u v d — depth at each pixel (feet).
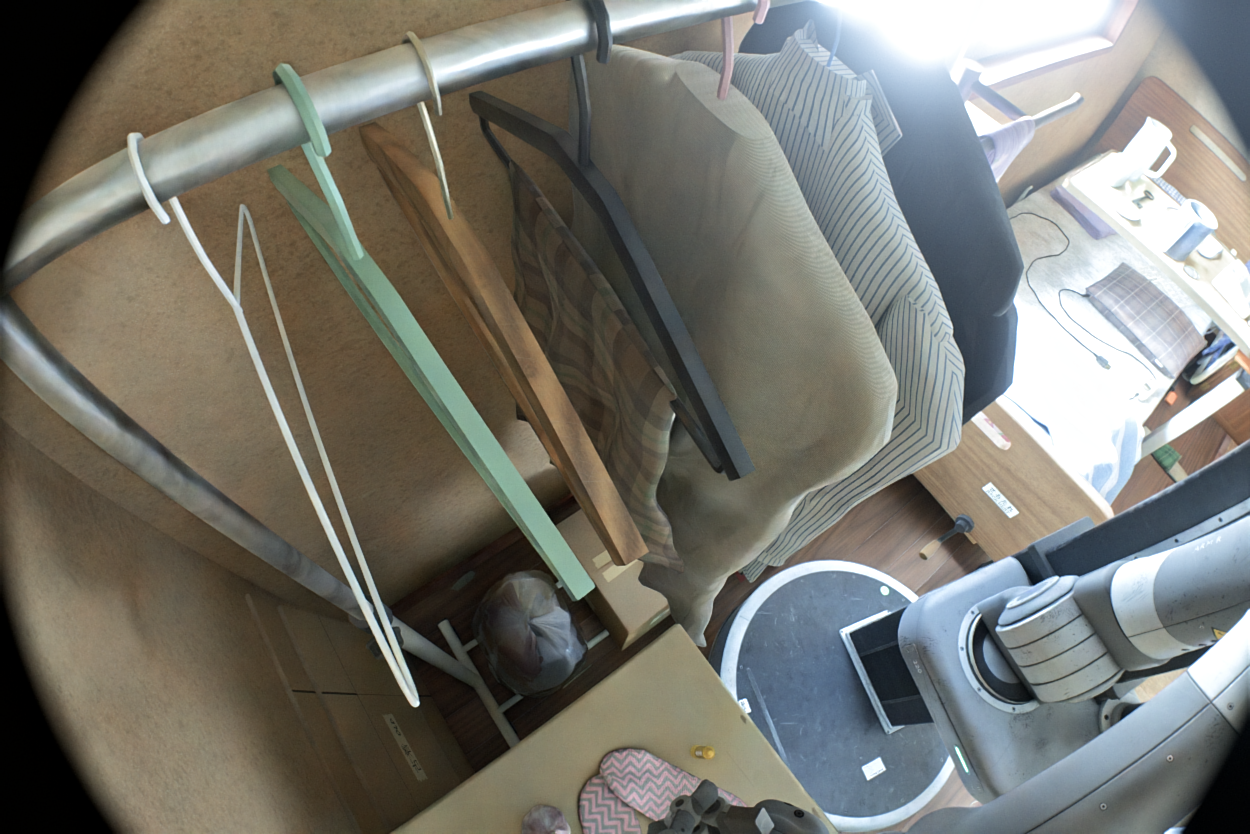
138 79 1.181
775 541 2.606
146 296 1.621
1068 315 5.688
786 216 1.152
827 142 1.367
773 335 1.296
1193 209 4.374
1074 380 4.623
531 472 4.452
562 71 1.992
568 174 1.178
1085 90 5.905
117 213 0.625
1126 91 7.051
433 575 4.783
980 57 4.244
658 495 2.804
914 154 1.540
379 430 2.898
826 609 4.415
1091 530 2.177
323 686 3.014
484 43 0.791
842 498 1.936
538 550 0.946
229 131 0.658
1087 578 1.844
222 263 1.723
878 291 1.396
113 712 1.400
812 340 1.221
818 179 1.447
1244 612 1.228
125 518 2.112
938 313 1.314
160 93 1.248
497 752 4.451
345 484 3.053
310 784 2.372
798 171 1.524
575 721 2.300
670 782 2.202
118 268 1.497
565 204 2.524
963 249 1.478
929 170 1.501
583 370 1.700
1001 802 1.044
